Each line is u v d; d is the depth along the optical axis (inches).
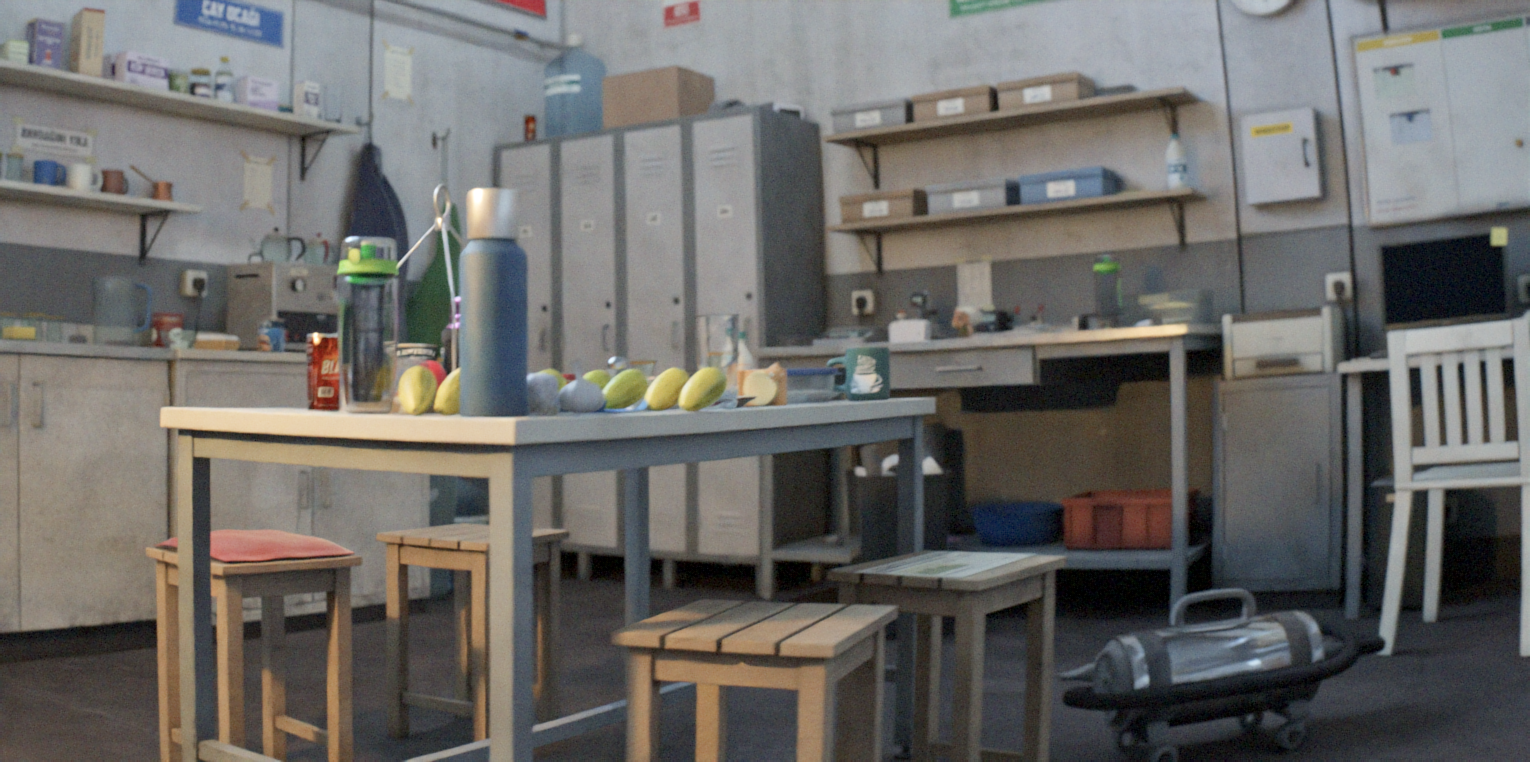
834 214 210.36
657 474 202.81
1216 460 150.47
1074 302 182.77
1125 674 89.81
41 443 140.03
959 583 79.06
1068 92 178.65
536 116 243.04
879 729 69.31
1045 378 161.22
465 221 226.00
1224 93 171.75
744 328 194.87
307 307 182.13
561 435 69.47
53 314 166.50
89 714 114.56
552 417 69.72
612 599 190.13
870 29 210.22
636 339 208.79
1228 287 168.08
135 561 146.71
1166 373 172.27
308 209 200.82
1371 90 157.14
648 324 207.72
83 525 142.40
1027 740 83.15
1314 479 140.56
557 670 114.82
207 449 83.85
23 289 163.70
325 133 200.10
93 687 125.72
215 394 157.52
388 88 216.14
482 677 107.15
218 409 84.16
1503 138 144.06
